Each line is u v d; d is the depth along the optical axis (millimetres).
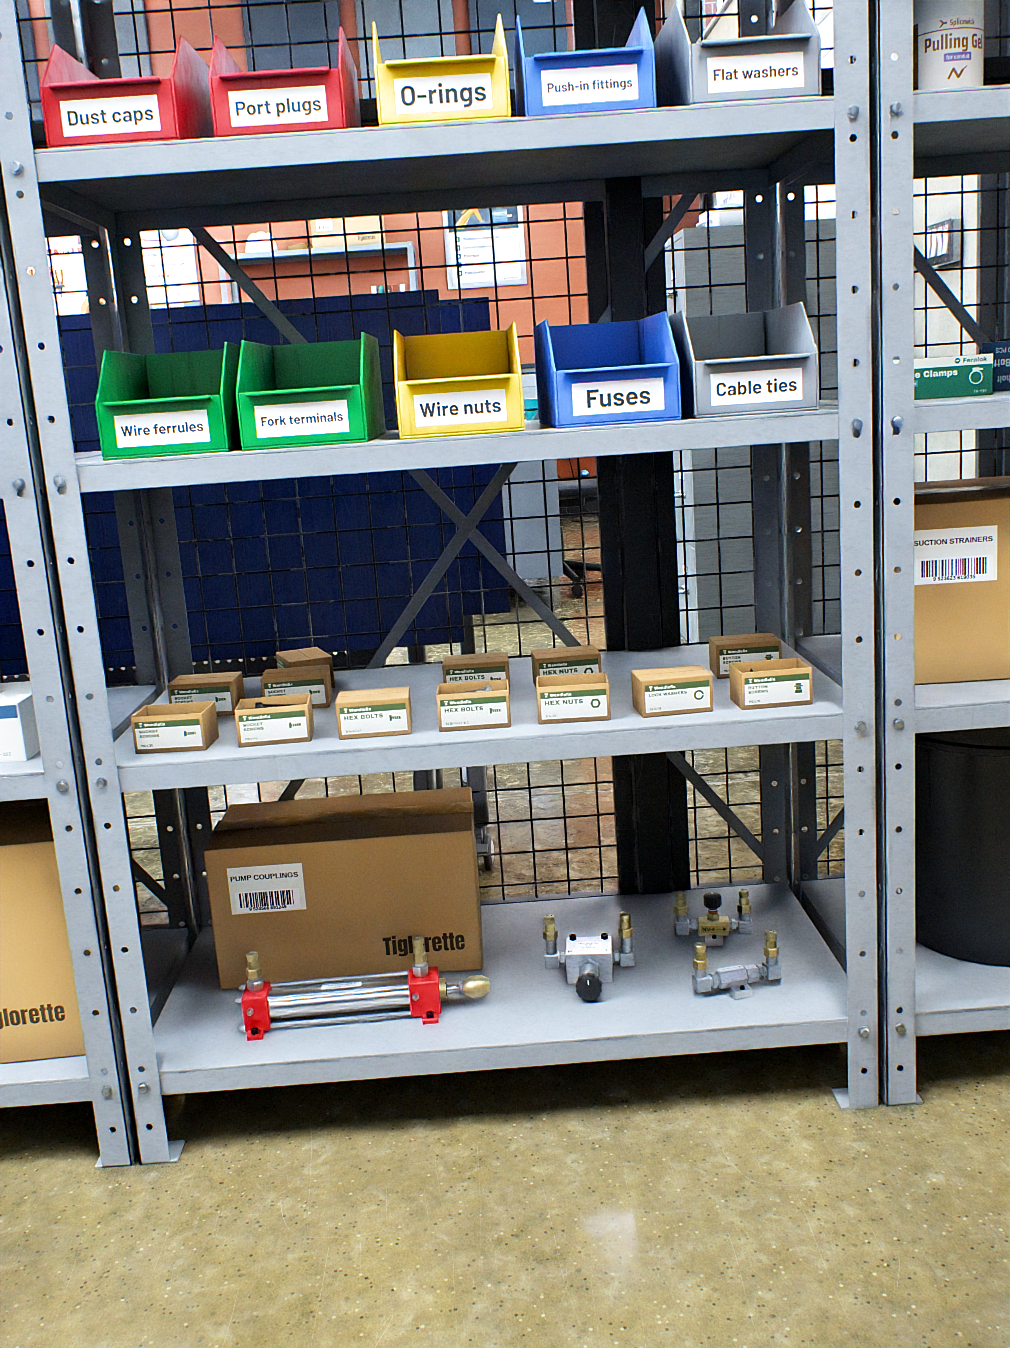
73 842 1517
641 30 1444
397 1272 1376
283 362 1686
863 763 1525
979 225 3522
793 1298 1297
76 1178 1587
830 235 4032
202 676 1741
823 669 1779
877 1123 1584
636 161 1680
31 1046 1624
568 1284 1339
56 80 1412
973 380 1573
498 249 8557
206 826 1984
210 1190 1543
